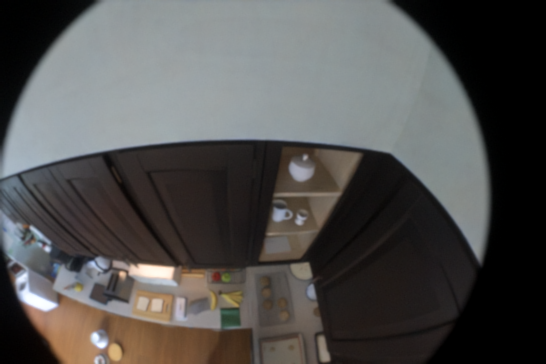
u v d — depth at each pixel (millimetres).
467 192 112
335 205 555
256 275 1234
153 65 169
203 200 425
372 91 196
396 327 232
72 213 454
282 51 168
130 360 1120
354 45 148
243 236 562
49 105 158
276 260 838
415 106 191
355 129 251
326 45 155
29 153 211
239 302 1034
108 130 229
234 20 137
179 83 194
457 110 105
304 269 1211
